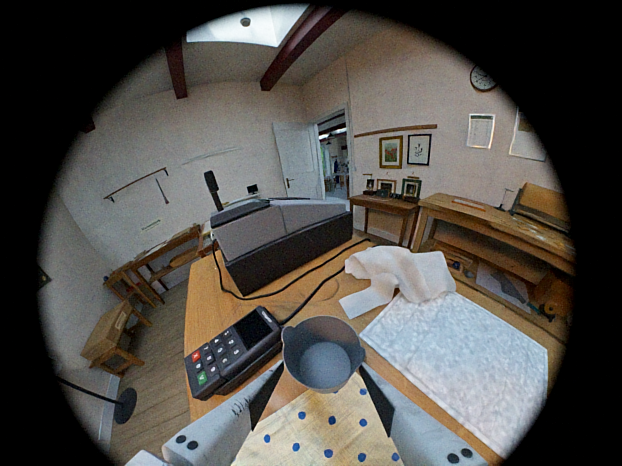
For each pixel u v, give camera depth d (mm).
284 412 151
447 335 180
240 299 330
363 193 1996
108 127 635
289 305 300
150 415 657
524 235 427
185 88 856
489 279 874
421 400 130
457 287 249
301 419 142
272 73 1112
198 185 1781
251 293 346
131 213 1338
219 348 186
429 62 500
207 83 1035
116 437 428
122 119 699
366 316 250
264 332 203
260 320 221
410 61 597
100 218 1055
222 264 493
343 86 1272
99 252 1185
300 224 343
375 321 233
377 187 1902
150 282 1608
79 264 829
